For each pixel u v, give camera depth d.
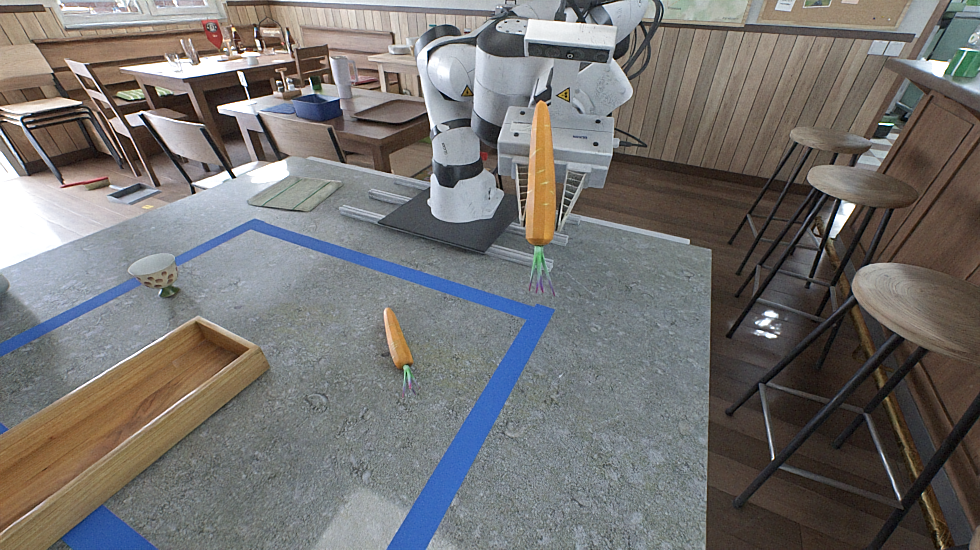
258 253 0.865
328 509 0.447
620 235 0.965
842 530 1.185
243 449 0.502
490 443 0.517
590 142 0.429
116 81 3.472
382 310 0.723
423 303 0.742
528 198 0.385
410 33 3.947
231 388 0.552
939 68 1.675
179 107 3.647
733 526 1.189
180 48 3.850
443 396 0.574
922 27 2.428
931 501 1.041
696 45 2.981
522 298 0.760
